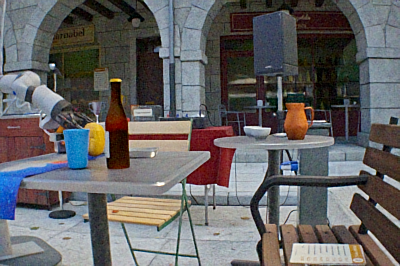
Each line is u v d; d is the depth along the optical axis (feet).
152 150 3.584
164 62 19.660
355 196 4.010
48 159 3.523
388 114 18.072
